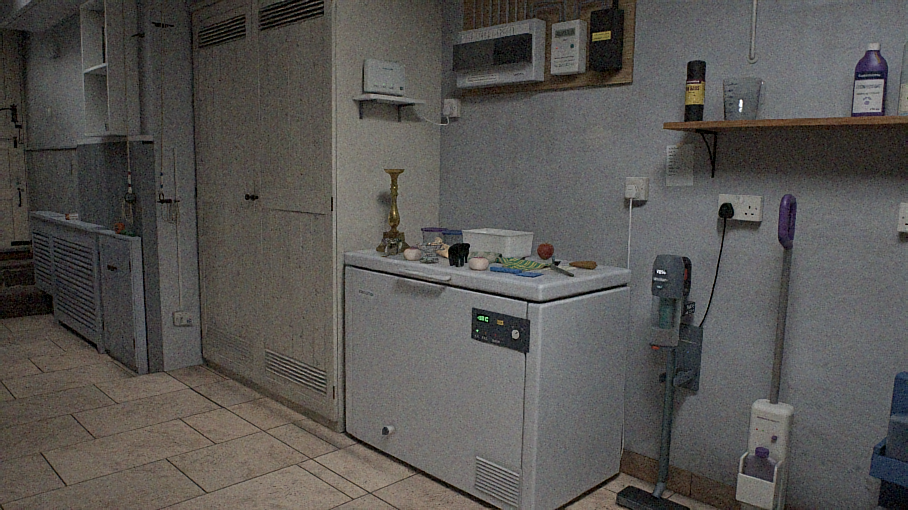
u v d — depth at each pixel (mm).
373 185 2994
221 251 3661
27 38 5509
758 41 2156
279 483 2517
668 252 2456
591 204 2676
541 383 2147
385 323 2671
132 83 3722
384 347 2690
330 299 2925
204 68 3624
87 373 3772
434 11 3131
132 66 3711
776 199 2164
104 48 3686
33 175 5638
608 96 2575
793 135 2107
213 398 3424
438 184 3279
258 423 3105
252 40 3218
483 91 3009
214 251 3724
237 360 3646
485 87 2988
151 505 2321
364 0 2843
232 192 3499
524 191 2917
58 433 2916
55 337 4534
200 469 2614
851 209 2005
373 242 3032
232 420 3133
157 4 3590
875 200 1956
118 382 3631
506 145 2966
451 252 2449
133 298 3697
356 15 2823
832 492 2111
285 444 2876
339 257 2907
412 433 2611
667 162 2423
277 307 3272
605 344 2402
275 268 3252
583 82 2628
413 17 3045
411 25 3042
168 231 3784
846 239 2023
